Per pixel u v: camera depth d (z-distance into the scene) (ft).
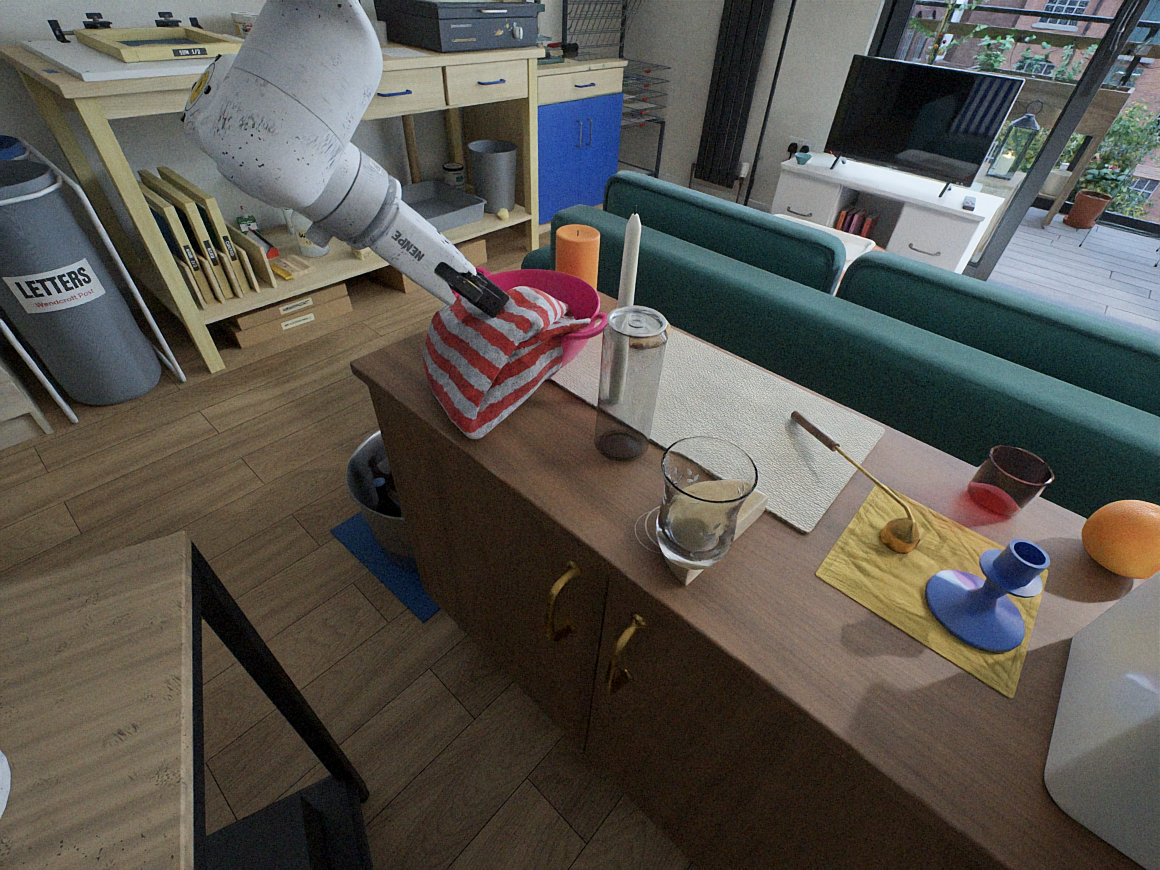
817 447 2.174
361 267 7.305
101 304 5.412
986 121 7.781
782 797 1.782
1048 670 1.537
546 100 8.593
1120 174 11.480
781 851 1.974
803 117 9.972
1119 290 9.751
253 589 4.386
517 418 2.226
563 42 10.340
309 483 5.261
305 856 2.496
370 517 4.105
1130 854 1.197
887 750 1.354
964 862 1.335
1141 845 1.168
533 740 3.668
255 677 2.145
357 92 1.197
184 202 5.765
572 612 2.211
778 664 1.505
